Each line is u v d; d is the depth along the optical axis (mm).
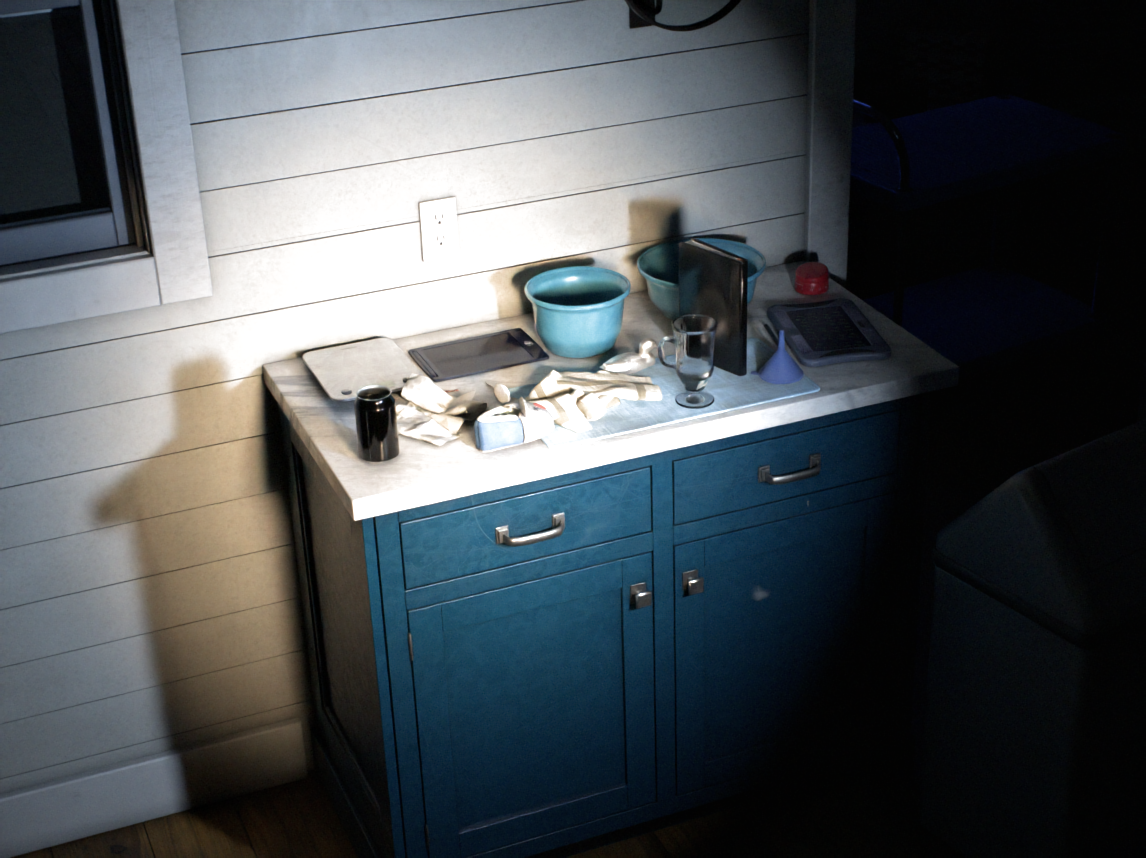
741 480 3273
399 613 3110
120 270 3218
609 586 3258
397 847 3316
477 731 3288
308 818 3704
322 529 3383
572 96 3434
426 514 3050
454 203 3425
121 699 3595
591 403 3161
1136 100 5908
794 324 3469
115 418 3349
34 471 3331
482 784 3342
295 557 3613
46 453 3326
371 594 3073
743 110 3587
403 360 3367
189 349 3350
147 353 3322
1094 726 3173
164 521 3472
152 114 3127
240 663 3665
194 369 3369
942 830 3554
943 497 4767
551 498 3133
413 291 3474
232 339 3374
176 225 3223
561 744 3374
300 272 3371
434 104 3336
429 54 3293
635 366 3319
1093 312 5256
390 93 3295
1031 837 3344
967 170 4819
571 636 3281
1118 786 3291
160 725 3653
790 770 3614
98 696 3573
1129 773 3296
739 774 3566
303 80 3224
